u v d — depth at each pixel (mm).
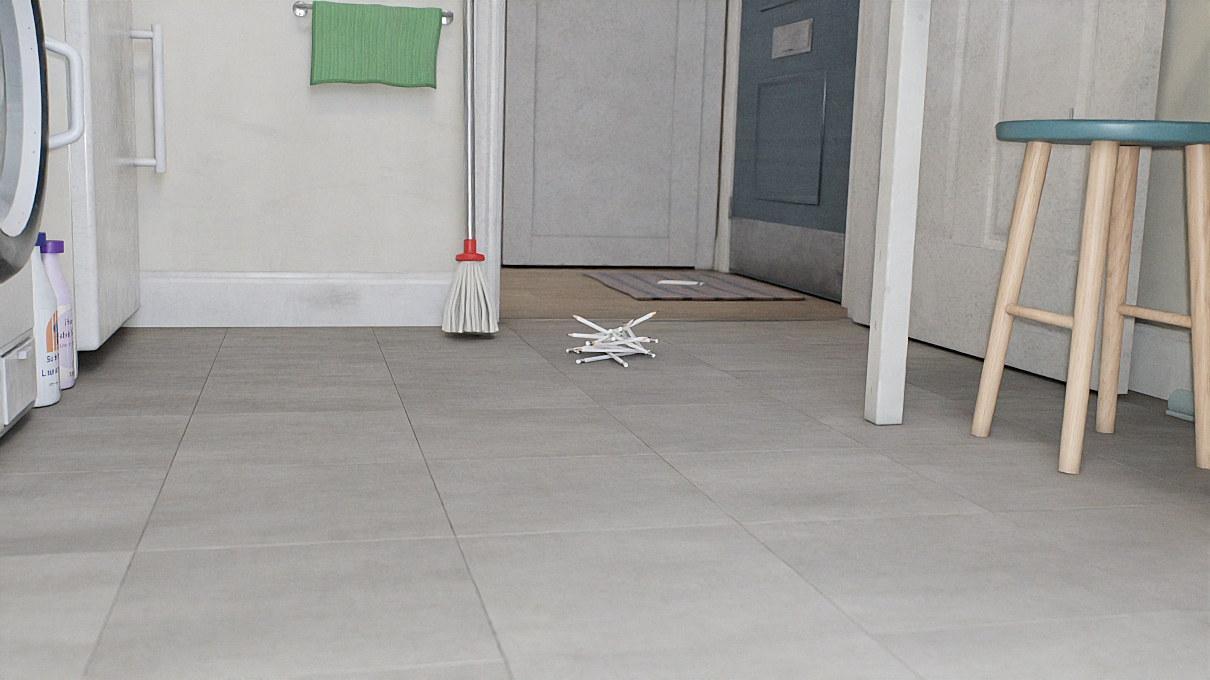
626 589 1071
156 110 2412
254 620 974
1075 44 2130
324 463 1472
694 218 4286
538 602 1033
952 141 2516
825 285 3441
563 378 2092
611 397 1938
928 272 2604
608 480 1434
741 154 4094
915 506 1364
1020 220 1668
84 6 1906
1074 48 2133
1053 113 2191
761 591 1076
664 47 4171
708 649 944
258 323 2593
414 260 2667
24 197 1454
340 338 2465
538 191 4143
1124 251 1714
